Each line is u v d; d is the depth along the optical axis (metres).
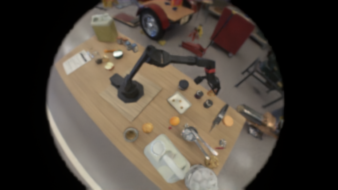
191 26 2.776
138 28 2.553
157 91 0.833
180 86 0.829
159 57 0.500
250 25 1.533
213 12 2.961
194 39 2.518
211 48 2.428
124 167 1.308
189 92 0.865
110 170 1.273
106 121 0.715
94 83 0.833
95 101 0.769
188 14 2.082
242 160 1.437
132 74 0.593
